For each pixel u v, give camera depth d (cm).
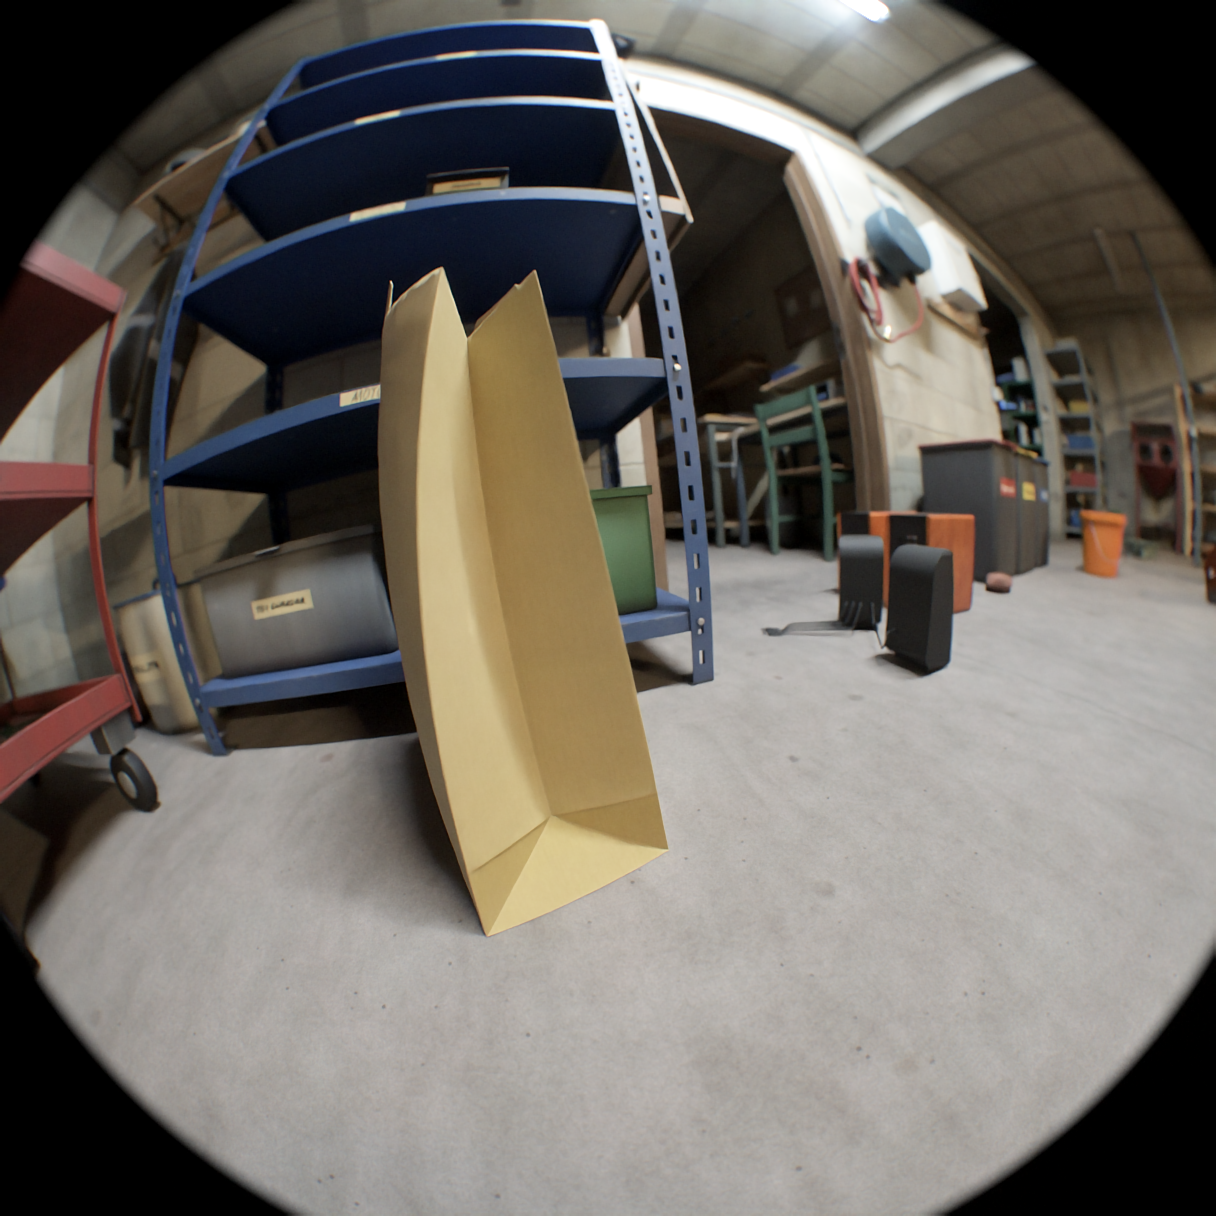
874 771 33.0
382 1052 10.0
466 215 40.1
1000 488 84.6
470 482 22.4
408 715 57.8
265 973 12.2
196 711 38.5
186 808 26.9
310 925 18.4
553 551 23.0
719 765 39.7
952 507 102.7
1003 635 56.0
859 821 27.2
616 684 24.4
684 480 53.1
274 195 28.7
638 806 27.0
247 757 41.9
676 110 66.1
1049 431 183.7
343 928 19.1
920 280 109.2
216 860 21.2
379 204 49.1
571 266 62.4
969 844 19.9
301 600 46.1
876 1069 7.2
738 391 295.9
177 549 63.3
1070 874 11.2
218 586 41.0
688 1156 5.1
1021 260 119.4
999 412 314.0
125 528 53.6
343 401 38.8
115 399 32.5
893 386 113.5
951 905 15.7
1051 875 12.5
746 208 181.0
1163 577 58.5
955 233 111.9
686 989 16.2
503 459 22.9
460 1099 8.2
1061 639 46.6
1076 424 176.5
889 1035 9.0
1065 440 191.3
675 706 54.3
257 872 21.9
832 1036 10.5
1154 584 55.3
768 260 204.1
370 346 70.8
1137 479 130.4
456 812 19.4
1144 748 14.6
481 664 22.2
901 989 11.6
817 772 35.2
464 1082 9.4
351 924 19.7
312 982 13.3
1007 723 32.1
